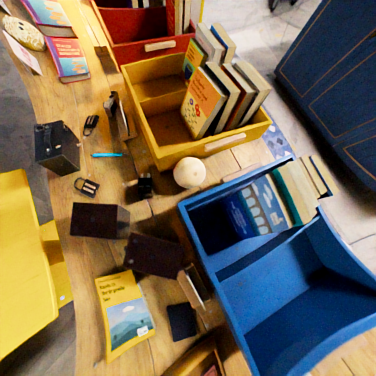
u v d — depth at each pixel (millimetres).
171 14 617
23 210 459
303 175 344
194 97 464
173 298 421
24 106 1400
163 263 331
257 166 449
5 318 390
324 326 351
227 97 384
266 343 356
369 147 1299
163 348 379
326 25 1325
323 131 1519
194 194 515
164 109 564
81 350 368
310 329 352
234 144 552
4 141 1279
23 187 479
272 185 319
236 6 2266
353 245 1301
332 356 333
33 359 921
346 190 1470
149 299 413
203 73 394
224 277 374
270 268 457
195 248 397
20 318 390
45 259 427
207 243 467
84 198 478
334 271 449
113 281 393
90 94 598
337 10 1284
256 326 402
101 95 600
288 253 475
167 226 481
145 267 325
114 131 553
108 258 436
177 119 577
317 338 337
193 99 472
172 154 431
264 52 2032
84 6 746
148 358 372
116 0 739
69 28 664
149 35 719
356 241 1315
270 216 335
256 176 498
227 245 470
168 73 634
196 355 361
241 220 424
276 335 362
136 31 687
